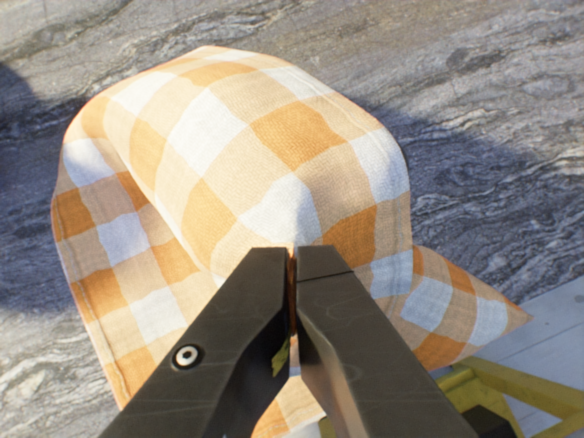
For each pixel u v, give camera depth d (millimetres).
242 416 74
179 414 60
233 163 111
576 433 434
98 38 208
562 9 212
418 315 148
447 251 186
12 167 194
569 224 189
